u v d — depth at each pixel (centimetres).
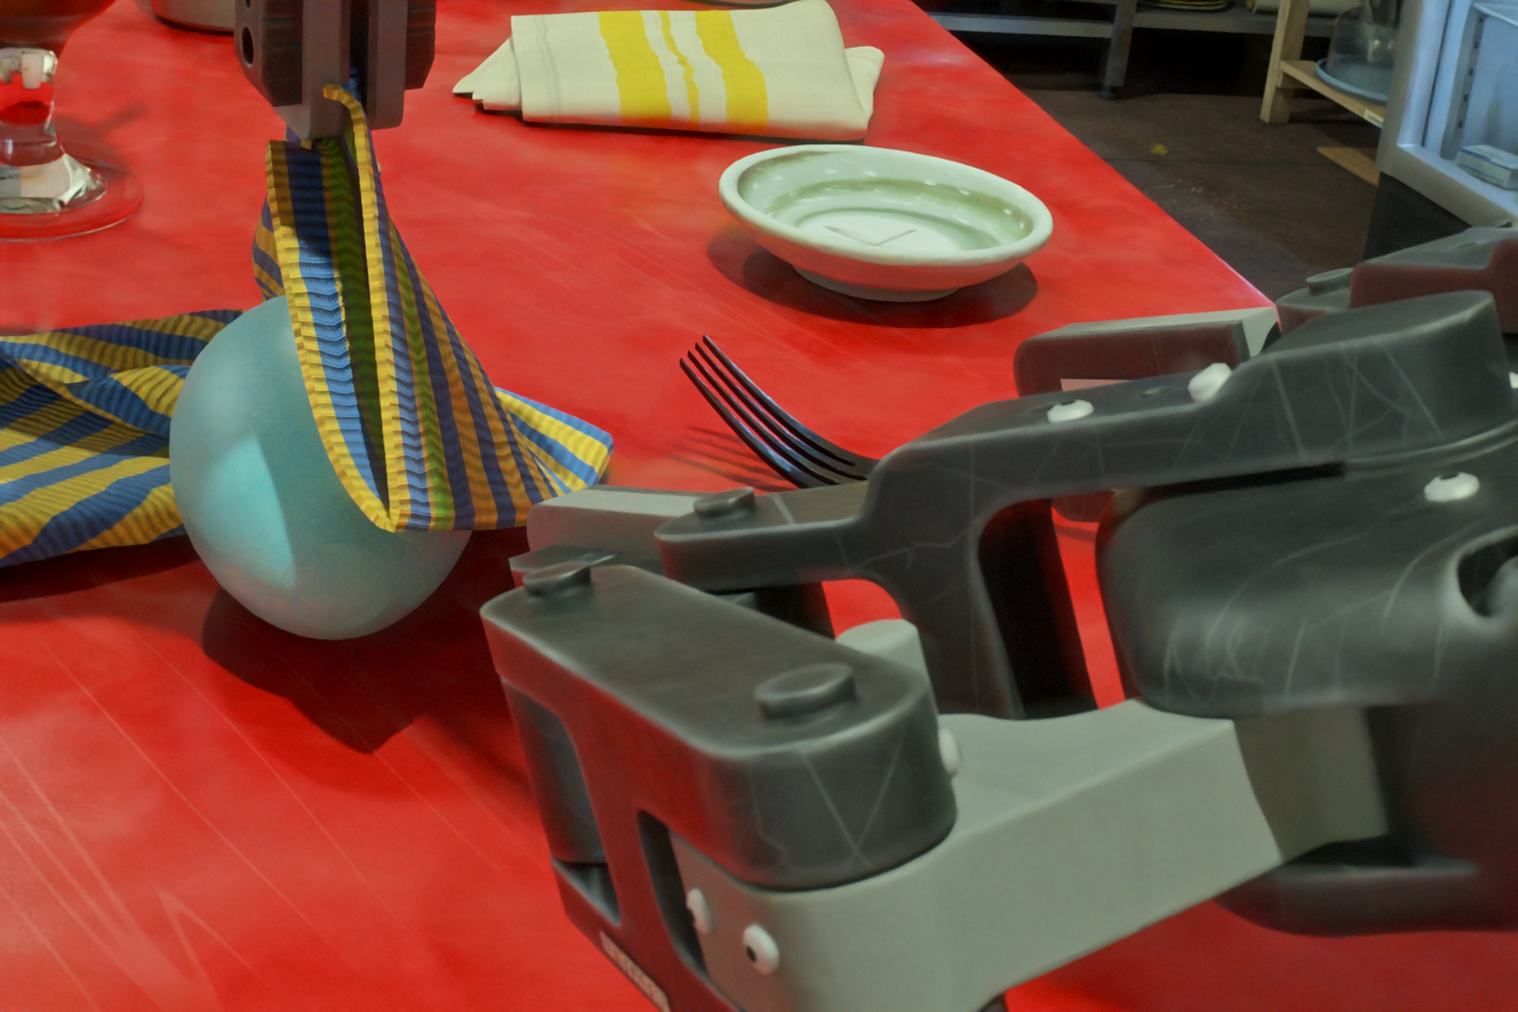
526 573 17.9
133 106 65.3
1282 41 371.3
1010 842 9.5
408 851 30.0
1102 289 58.3
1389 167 280.7
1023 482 13.4
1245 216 317.4
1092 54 415.2
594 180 63.2
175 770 31.1
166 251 53.2
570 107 67.6
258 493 32.8
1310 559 10.4
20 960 26.1
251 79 32.5
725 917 9.9
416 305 32.9
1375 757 10.1
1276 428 12.3
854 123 69.0
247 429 33.5
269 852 29.5
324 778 31.5
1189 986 28.5
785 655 10.9
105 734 31.8
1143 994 28.3
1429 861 9.6
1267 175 341.6
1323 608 10.0
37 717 32.0
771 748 9.2
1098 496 21.9
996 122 74.8
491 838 30.6
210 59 71.8
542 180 62.6
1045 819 9.6
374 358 32.8
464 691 34.6
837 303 55.0
